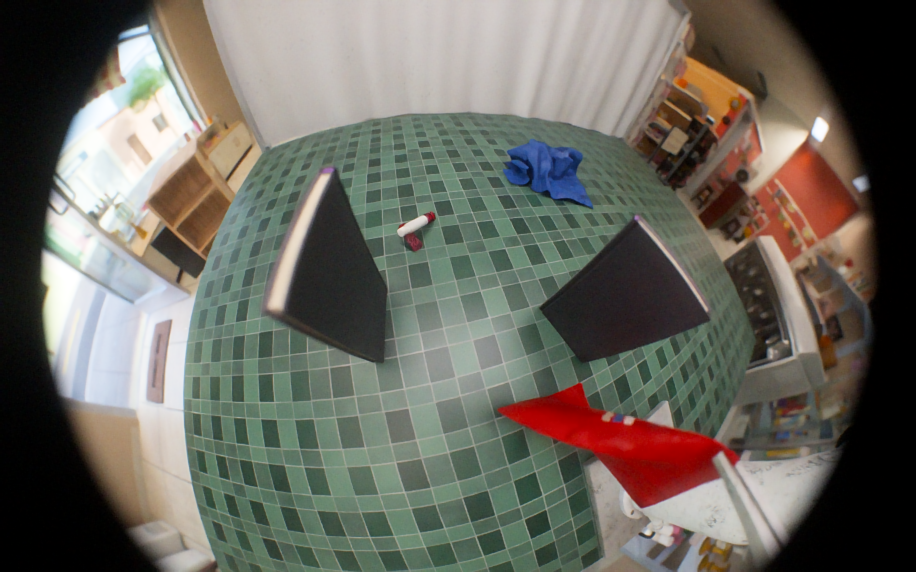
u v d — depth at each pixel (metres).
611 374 0.263
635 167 0.657
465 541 0.143
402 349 0.261
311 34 0.262
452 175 0.437
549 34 0.389
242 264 0.286
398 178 0.419
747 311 0.457
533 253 0.355
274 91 0.355
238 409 0.176
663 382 0.256
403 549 0.129
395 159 0.455
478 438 0.216
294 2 0.157
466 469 0.196
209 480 0.096
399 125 0.556
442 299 0.299
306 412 0.203
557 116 0.716
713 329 0.319
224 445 0.140
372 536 0.133
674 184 1.656
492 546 0.139
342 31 0.293
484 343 0.275
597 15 0.300
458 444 0.211
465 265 0.330
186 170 0.499
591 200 0.460
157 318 0.665
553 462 0.202
